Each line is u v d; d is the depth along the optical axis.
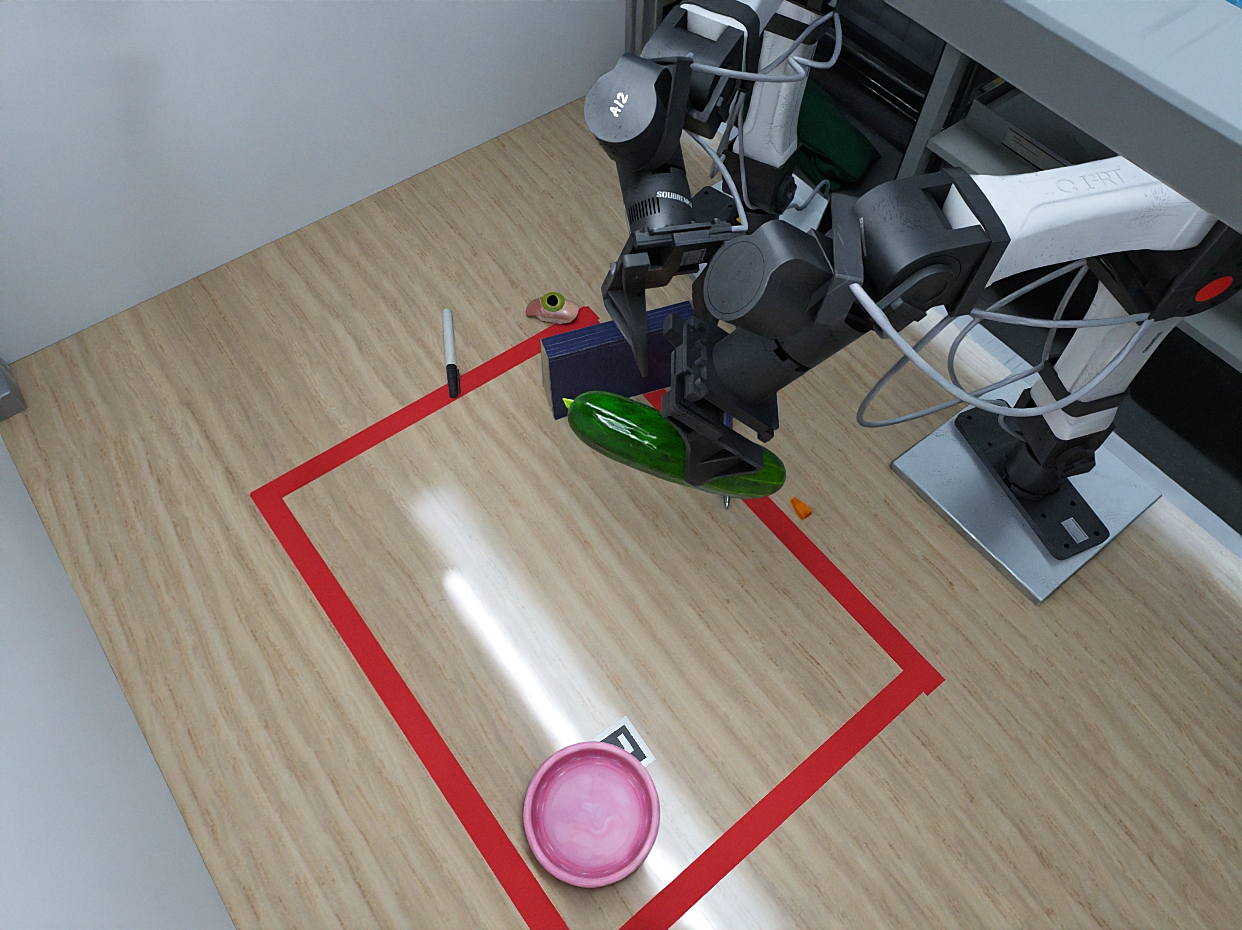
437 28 1.108
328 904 0.771
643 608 0.919
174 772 0.827
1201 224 0.588
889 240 0.556
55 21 0.844
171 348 1.086
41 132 0.906
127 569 0.932
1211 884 0.792
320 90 1.068
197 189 1.060
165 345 1.088
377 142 1.174
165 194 1.039
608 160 1.277
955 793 0.829
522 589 0.928
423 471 1.001
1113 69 0.164
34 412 1.033
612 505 0.982
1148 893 0.787
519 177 1.255
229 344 1.090
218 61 0.967
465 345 1.096
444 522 0.968
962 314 0.595
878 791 0.828
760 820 0.813
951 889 0.786
